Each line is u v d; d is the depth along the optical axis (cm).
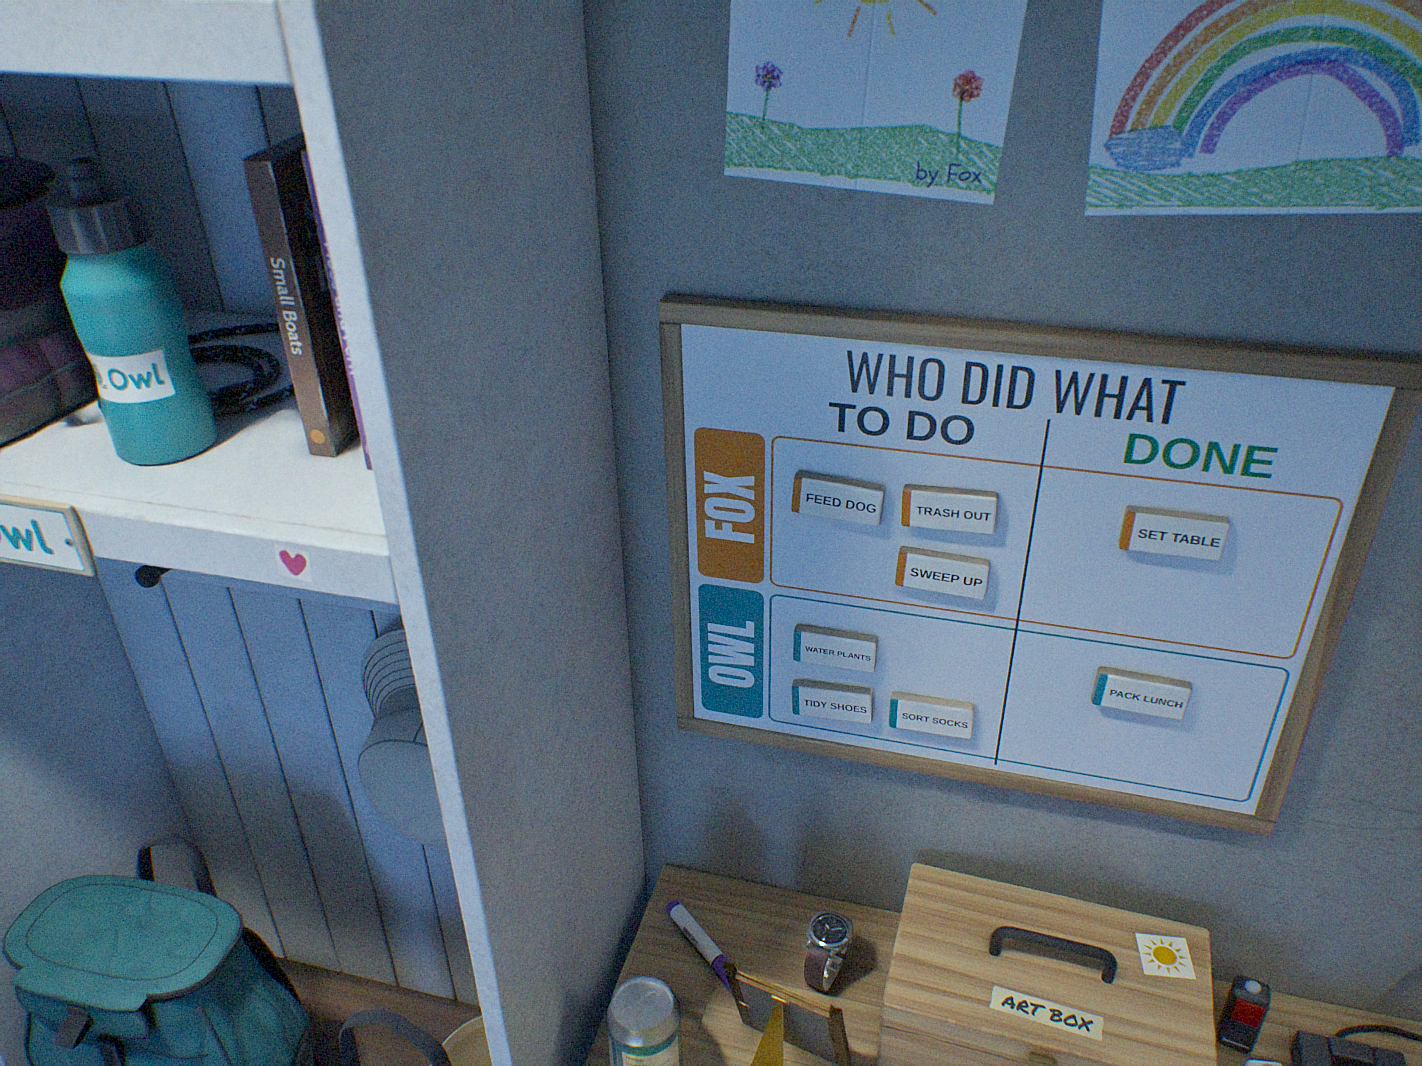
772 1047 102.8
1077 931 108.8
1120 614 95.9
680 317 92.0
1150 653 97.0
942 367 88.7
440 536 72.2
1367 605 91.3
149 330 75.6
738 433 96.7
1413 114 73.0
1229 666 95.6
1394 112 73.2
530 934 97.6
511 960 94.1
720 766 120.2
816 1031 104.5
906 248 86.3
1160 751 102.0
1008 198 82.4
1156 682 97.1
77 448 82.7
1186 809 104.0
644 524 106.4
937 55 78.6
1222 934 113.5
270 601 123.2
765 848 124.9
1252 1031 107.5
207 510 75.1
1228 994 108.9
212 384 91.5
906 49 79.0
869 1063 109.3
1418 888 104.2
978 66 78.3
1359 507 85.2
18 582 118.7
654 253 92.0
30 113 99.1
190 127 95.6
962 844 116.7
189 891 121.0
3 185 78.8
